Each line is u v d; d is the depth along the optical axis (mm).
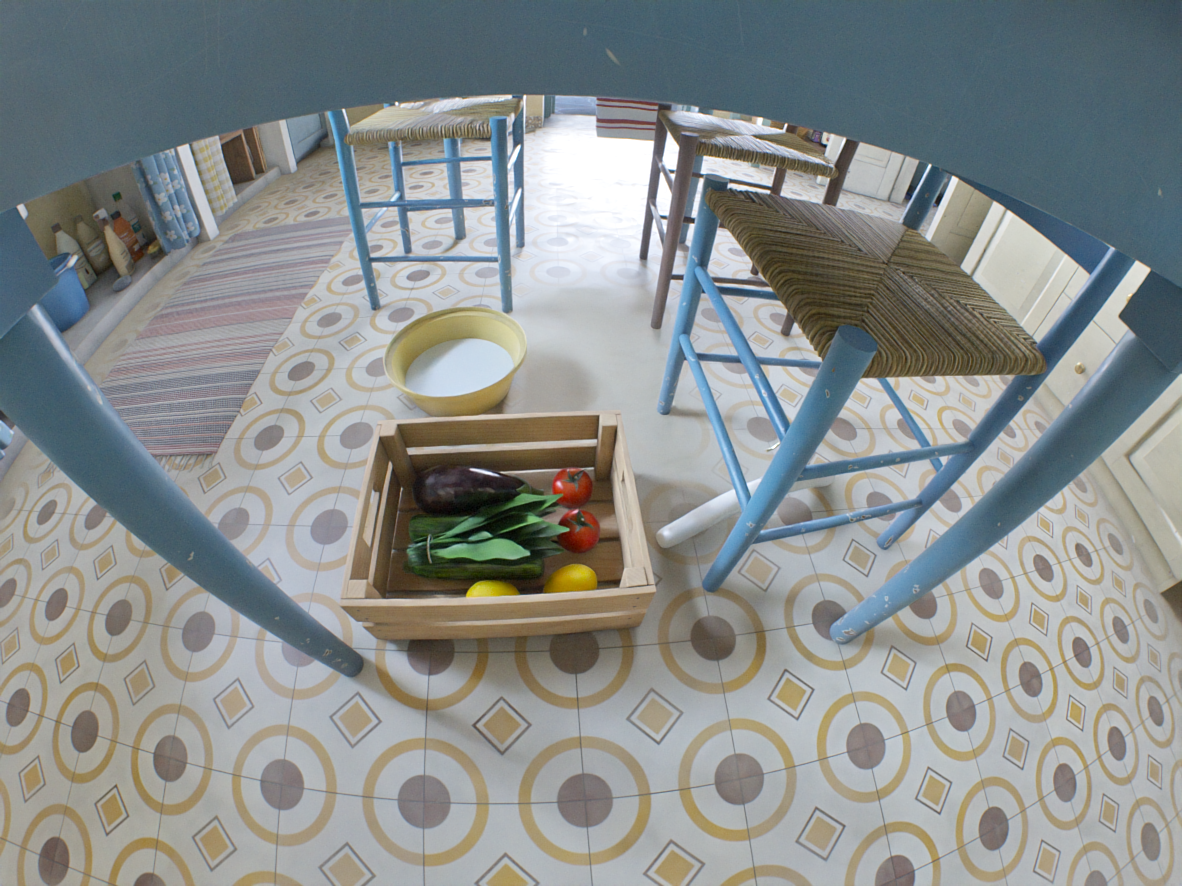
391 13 76
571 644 602
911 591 467
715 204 539
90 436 165
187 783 386
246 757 433
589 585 599
